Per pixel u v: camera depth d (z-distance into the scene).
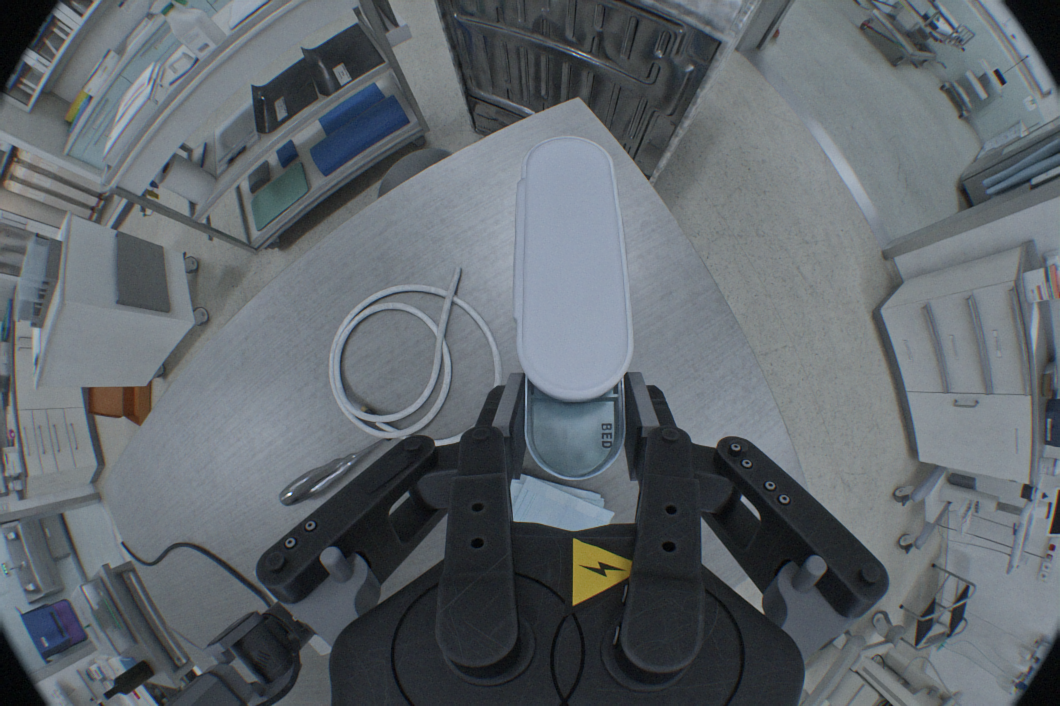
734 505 0.084
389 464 0.086
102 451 1.349
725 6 0.347
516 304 0.120
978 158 1.070
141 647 0.414
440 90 1.325
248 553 0.370
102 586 0.411
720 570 0.350
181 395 0.382
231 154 0.822
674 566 0.050
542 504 0.340
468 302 0.371
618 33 0.527
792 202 1.256
